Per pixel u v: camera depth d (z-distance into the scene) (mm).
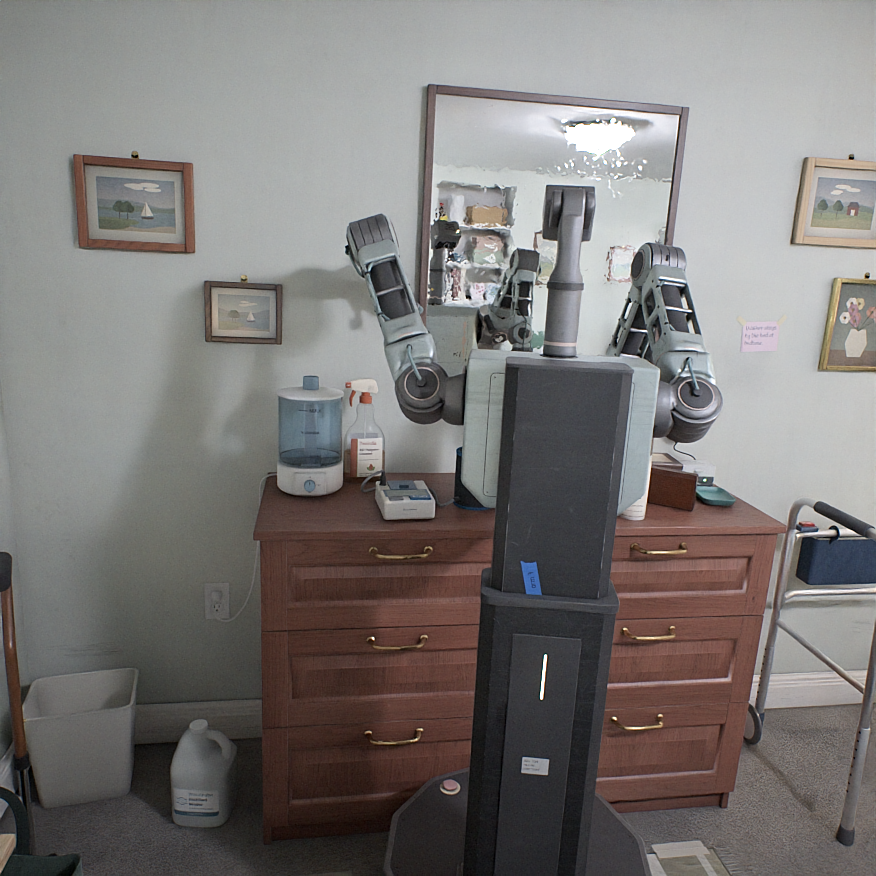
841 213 2125
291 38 1796
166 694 2172
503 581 1205
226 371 1968
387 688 1760
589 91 1938
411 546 1673
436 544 1682
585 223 1266
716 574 1822
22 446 1933
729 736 1952
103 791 1943
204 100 1800
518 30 1873
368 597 1696
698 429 1303
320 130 1858
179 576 2088
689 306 1442
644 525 1755
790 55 1997
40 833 1834
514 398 1134
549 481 1158
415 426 2089
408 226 1950
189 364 1949
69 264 1843
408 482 1828
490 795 1286
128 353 1918
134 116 1784
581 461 1146
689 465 2075
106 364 1916
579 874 1323
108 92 1763
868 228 2150
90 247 1841
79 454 1961
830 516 1979
